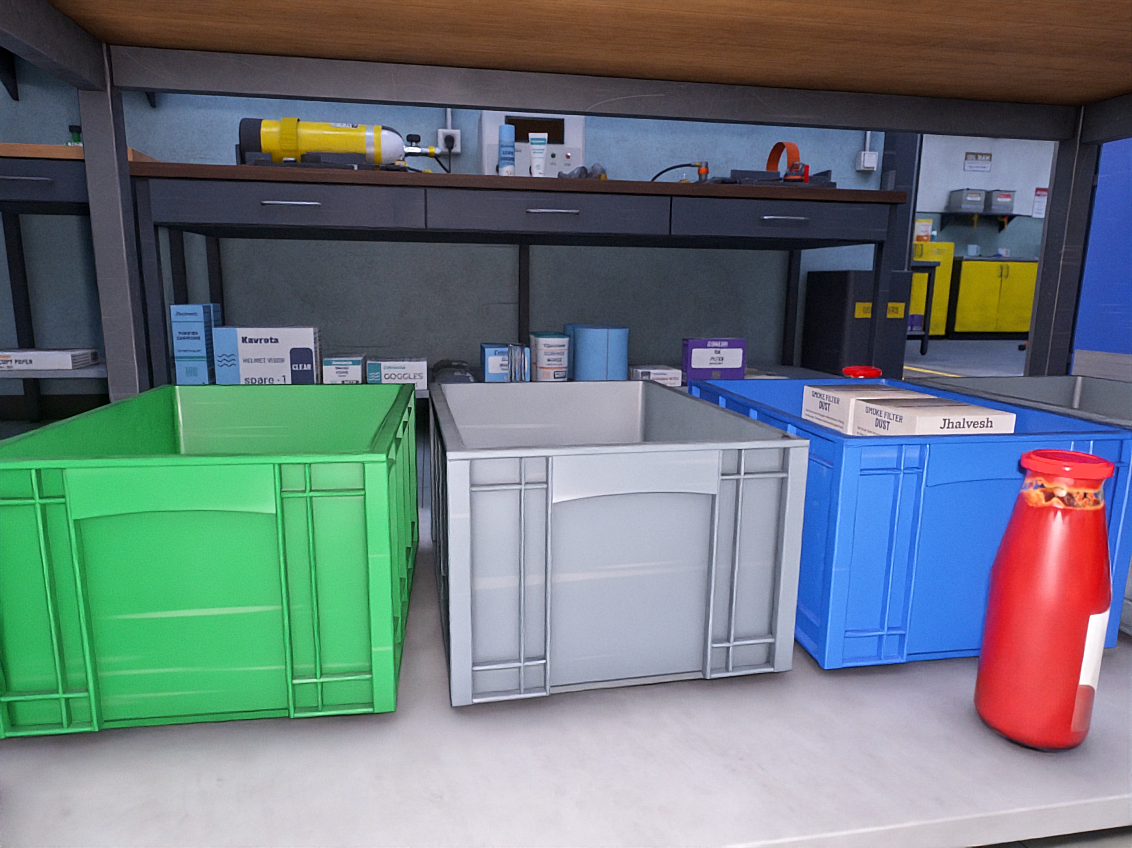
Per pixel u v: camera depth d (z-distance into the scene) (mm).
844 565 632
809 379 1011
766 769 530
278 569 553
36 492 511
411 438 921
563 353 2483
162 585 543
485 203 2289
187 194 2137
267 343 2297
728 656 636
